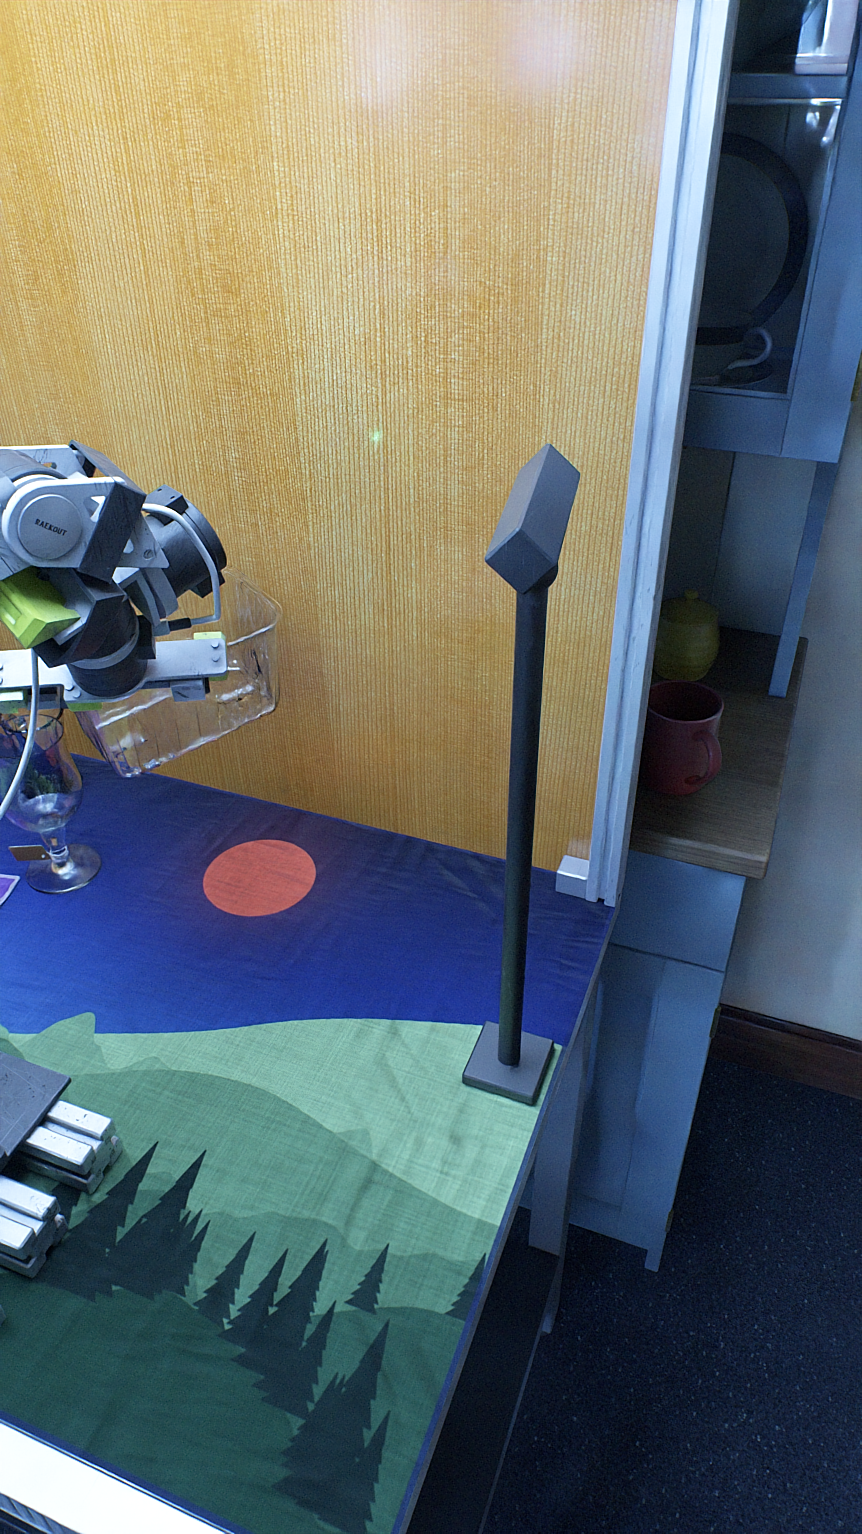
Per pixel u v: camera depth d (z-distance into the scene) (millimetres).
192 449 907
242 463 896
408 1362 661
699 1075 1238
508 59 655
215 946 955
